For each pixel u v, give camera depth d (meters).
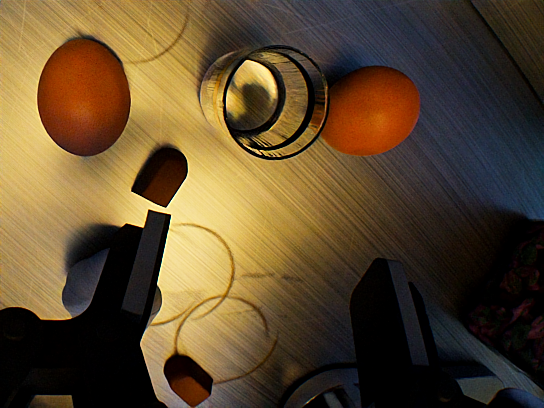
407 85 0.190
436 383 0.071
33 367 0.085
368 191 0.231
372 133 0.191
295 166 0.236
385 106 0.188
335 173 0.233
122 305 0.096
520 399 0.162
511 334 0.179
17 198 0.252
